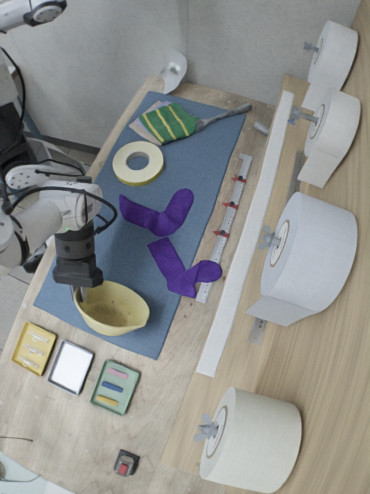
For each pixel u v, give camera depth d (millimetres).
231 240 841
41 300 778
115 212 550
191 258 822
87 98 1367
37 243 406
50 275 803
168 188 896
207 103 1021
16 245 358
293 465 261
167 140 921
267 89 986
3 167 751
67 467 626
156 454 648
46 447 642
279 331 561
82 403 690
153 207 874
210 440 340
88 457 640
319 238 333
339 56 511
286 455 266
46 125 1728
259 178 702
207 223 857
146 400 697
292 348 453
